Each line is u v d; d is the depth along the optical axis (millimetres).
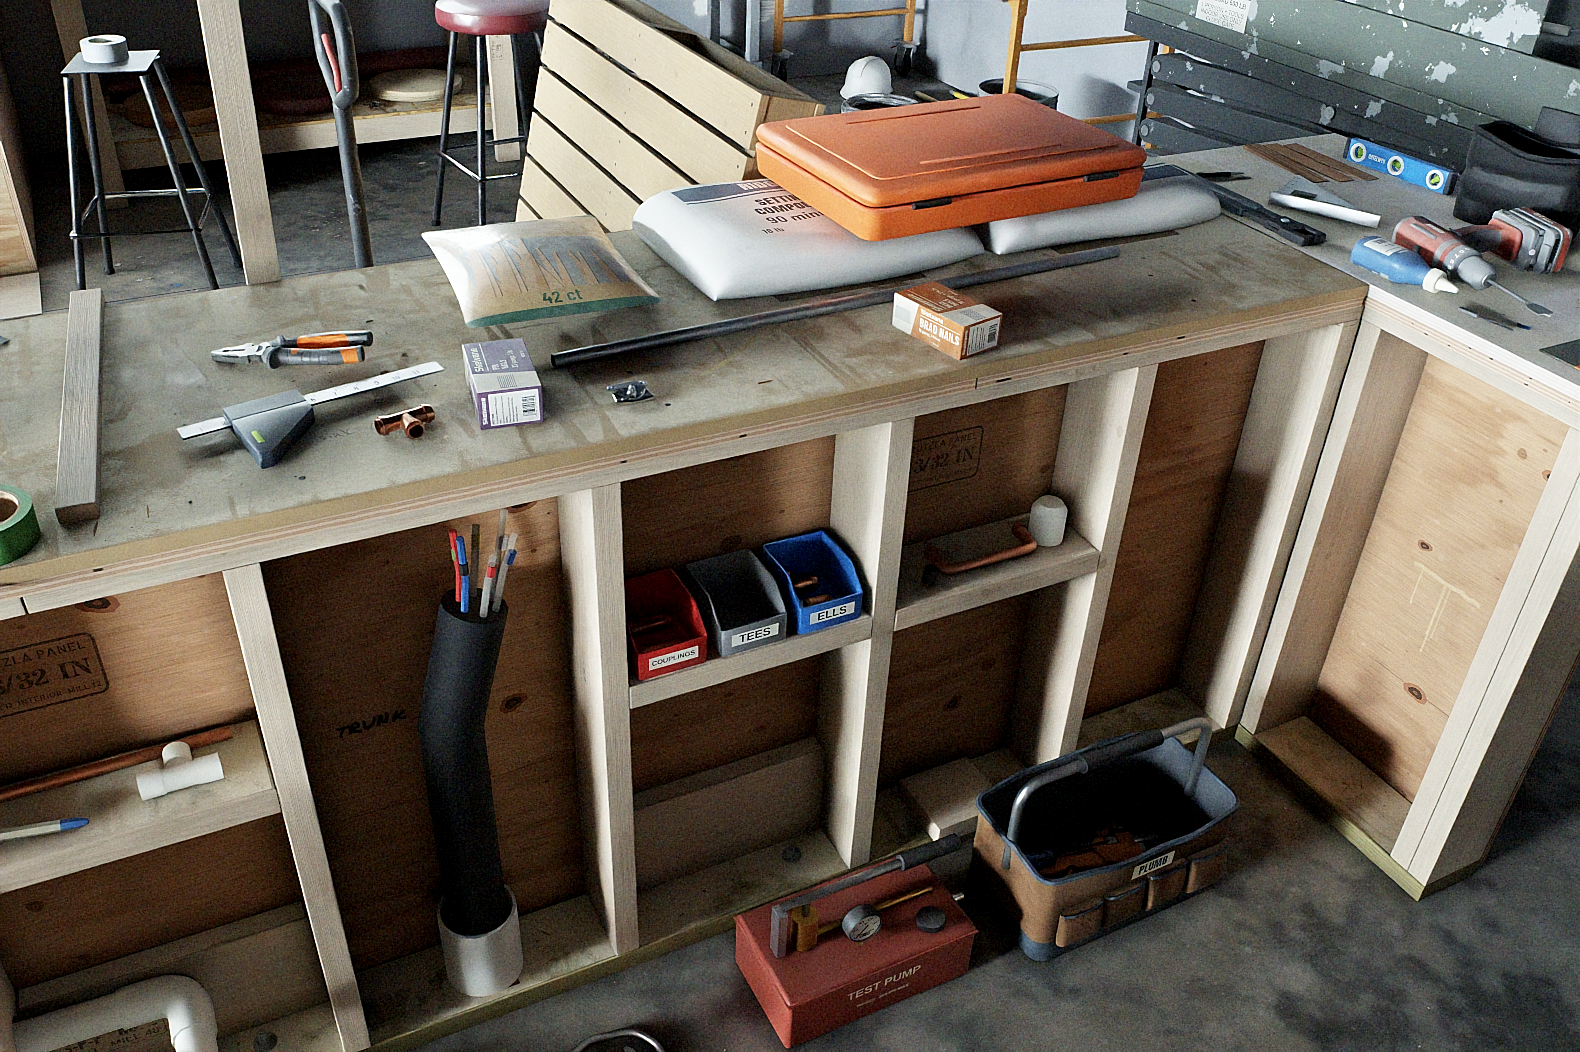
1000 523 2078
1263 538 2270
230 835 1715
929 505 2000
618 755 1771
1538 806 2386
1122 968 2054
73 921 1670
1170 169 2114
